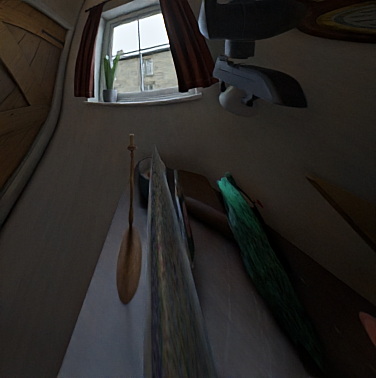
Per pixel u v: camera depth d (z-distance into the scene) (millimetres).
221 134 474
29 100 759
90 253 525
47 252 587
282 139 435
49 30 1050
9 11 784
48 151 783
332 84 468
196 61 614
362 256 383
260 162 429
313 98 459
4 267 641
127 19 1343
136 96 907
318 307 320
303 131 435
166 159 505
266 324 287
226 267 310
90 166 624
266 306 297
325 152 420
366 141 421
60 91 983
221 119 496
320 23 530
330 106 449
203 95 593
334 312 324
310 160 418
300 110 452
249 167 430
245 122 466
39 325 540
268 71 236
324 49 513
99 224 534
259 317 289
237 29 220
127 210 356
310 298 323
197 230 334
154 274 254
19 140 729
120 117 711
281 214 404
